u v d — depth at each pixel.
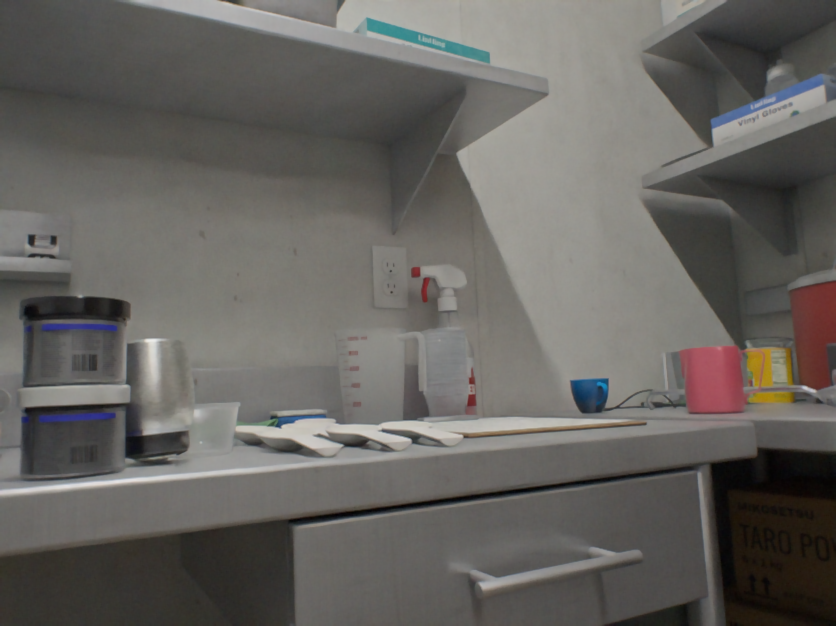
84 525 0.427
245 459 0.549
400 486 0.534
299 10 0.959
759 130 1.288
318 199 1.186
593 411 1.160
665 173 1.485
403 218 1.264
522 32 1.469
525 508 0.593
